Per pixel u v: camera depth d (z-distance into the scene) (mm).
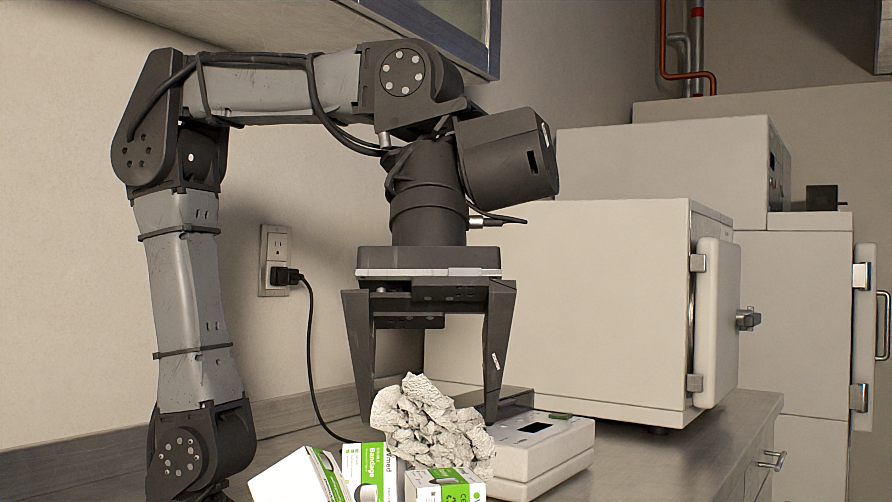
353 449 521
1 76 795
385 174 1450
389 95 521
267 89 571
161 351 598
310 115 567
